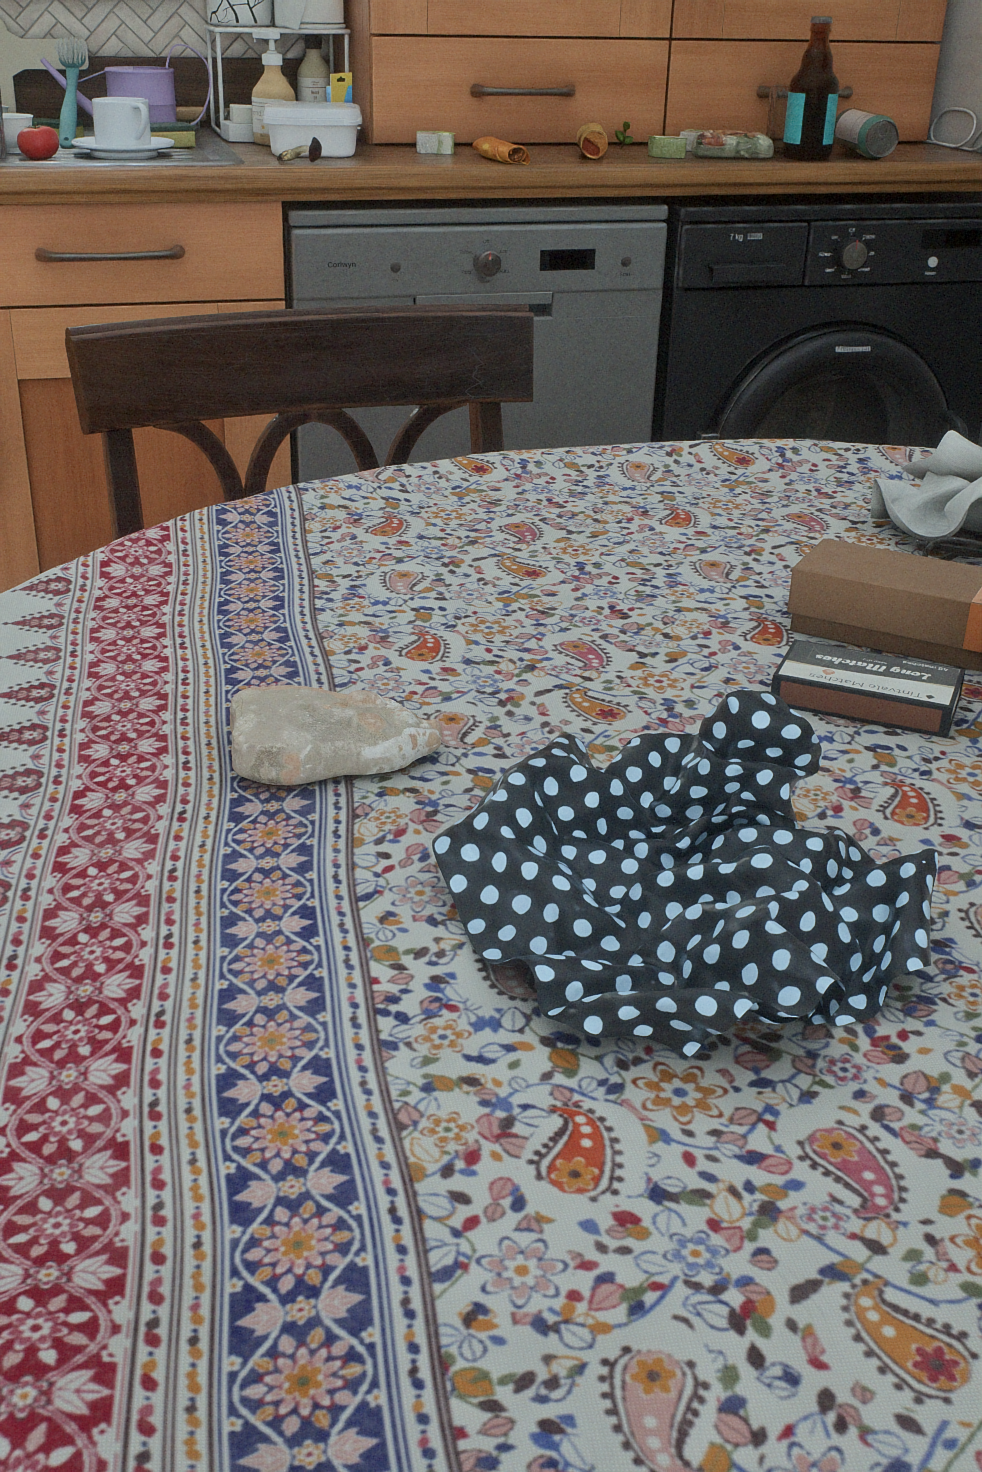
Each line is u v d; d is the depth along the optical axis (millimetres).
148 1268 539
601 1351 511
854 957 698
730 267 2346
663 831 800
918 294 2483
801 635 1079
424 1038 664
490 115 2459
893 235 2421
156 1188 578
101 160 2200
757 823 782
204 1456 465
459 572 1176
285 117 2231
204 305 2220
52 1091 627
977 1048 666
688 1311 527
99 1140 602
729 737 778
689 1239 561
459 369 1581
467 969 710
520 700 972
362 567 1181
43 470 2272
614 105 2504
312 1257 550
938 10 2576
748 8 2492
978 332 2543
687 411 2467
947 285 2490
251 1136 606
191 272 2194
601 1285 540
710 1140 610
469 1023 674
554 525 1280
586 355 2403
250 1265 545
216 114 2646
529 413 2421
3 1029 662
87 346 1438
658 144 2370
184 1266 542
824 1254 557
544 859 739
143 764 884
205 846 803
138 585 1138
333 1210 571
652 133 2541
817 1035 672
